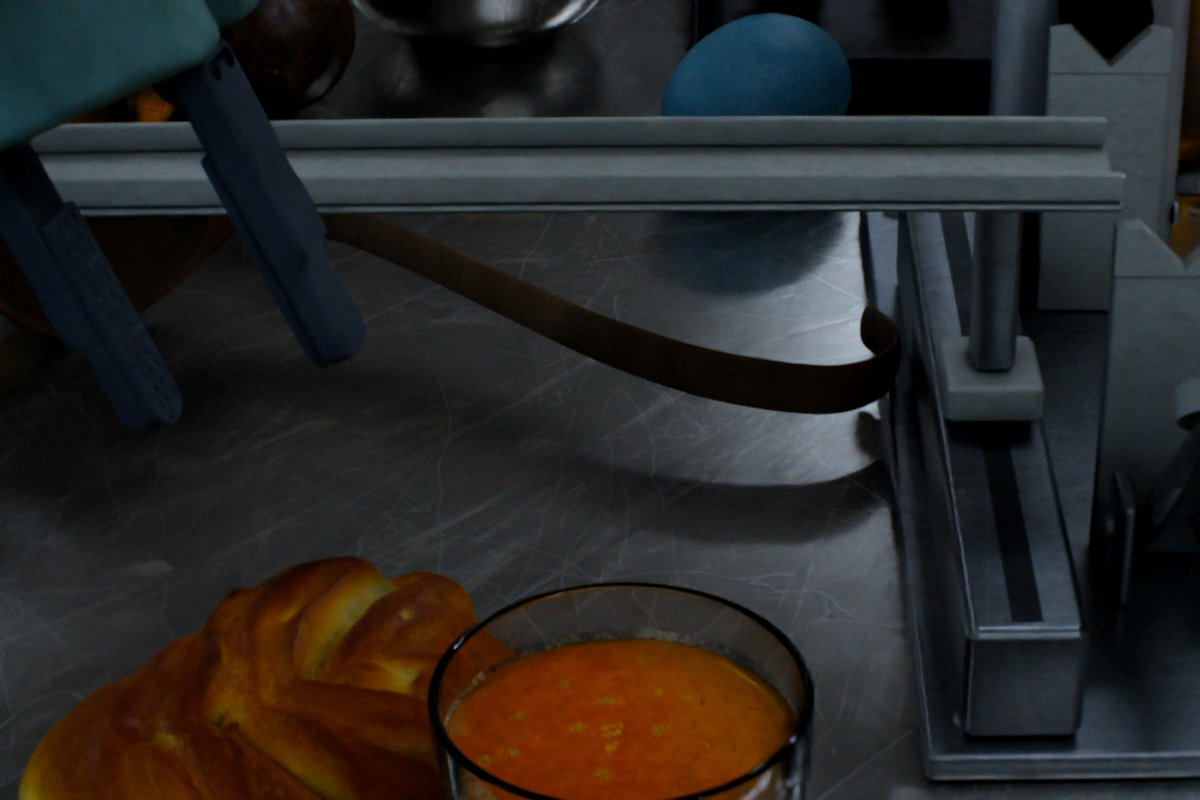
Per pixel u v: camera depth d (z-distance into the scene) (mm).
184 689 652
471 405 867
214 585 777
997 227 730
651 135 747
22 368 894
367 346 903
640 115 1069
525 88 1095
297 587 710
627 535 797
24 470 835
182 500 818
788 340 902
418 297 934
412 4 1087
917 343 828
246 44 1018
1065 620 674
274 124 749
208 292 940
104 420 862
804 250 961
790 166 737
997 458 744
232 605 700
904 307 882
